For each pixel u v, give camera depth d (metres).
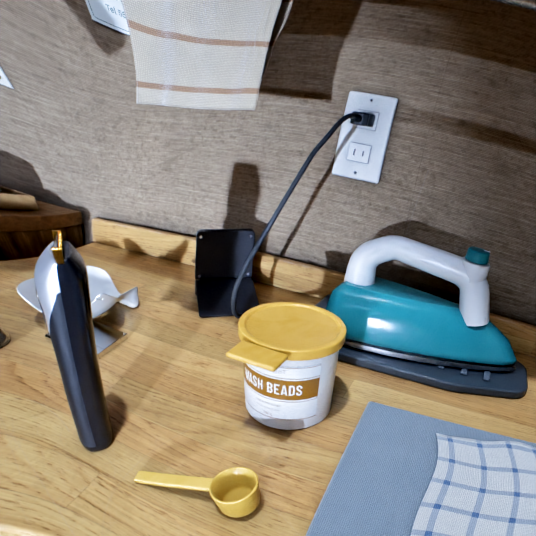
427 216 0.583
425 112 0.516
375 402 0.432
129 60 0.461
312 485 0.327
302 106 0.511
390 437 0.392
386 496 0.330
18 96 0.492
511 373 0.560
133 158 0.532
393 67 0.486
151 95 0.287
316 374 0.356
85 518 0.213
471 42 0.468
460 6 0.442
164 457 0.292
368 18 0.450
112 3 0.431
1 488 0.208
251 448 0.338
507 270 0.614
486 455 0.406
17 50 0.466
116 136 0.513
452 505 0.340
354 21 0.452
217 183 0.562
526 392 0.553
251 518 0.280
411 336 0.500
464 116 0.517
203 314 0.485
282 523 0.287
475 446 0.413
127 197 0.565
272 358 0.310
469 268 0.483
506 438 0.441
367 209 0.581
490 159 0.543
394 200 0.574
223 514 0.273
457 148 0.538
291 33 0.455
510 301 0.635
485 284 0.499
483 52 0.474
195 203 0.576
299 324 0.369
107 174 0.543
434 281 0.627
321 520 0.291
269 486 0.311
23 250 0.491
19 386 0.278
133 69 0.466
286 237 0.603
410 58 0.480
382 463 0.360
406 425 0.414
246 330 0.332
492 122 0.519
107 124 0.503
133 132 0.511
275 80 0.490
